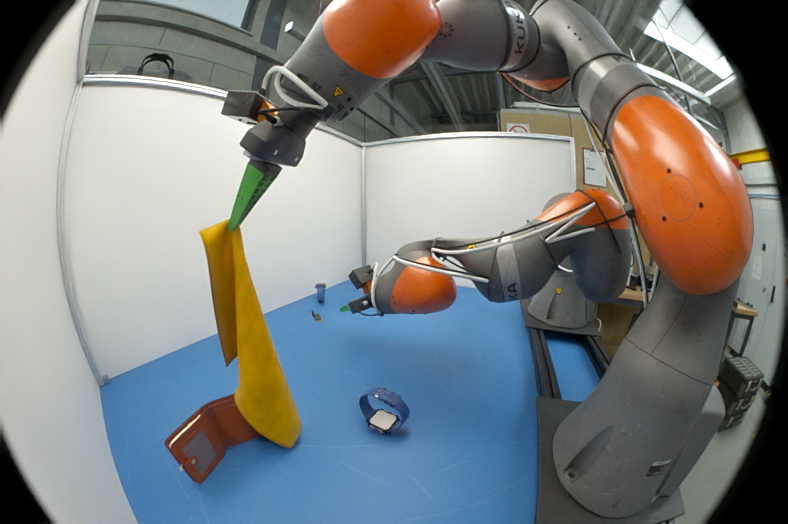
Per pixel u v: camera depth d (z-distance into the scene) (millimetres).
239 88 1211
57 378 100
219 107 560
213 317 686
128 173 368
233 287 316
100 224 324
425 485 266
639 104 105
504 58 215
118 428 230
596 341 531
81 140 205
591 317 648
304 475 277
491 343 672
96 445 130
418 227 1316
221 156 624
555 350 591
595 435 177
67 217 227
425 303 457
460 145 1098
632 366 160
